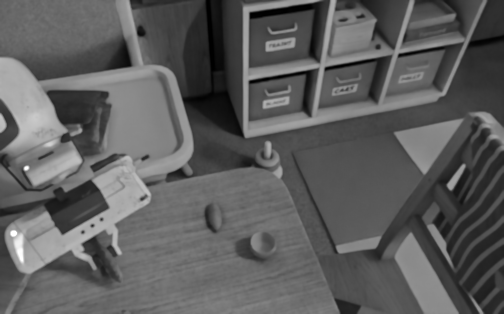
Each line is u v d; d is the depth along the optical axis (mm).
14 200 765
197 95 2072
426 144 1877
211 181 810
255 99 1796
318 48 1684
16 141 596
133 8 1665
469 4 1744
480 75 2185
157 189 798
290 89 1806
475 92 2103
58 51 1119
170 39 1783
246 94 1704
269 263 699
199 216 759
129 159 693
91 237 708
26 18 1051
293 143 1891
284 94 1817
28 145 604
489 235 723
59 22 1075
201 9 1725
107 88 968
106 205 590
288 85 1787
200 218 756
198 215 760
